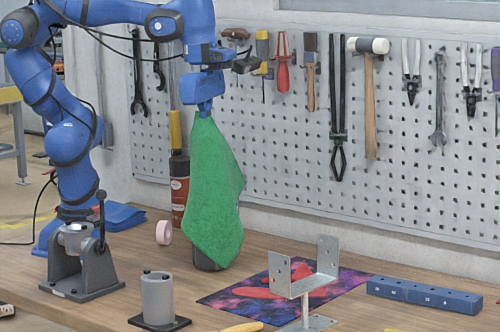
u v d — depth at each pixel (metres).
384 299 2.327
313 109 2.613
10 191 6.762
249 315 2.252
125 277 2.527
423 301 2.273
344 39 2.514
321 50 2.576
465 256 2.439
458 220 2.411
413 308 2.265
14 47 2.522
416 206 2.505
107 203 3.025
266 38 2.651
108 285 2.421
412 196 2.486
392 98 2.464
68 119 2.611
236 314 2.268
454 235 2.427
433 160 2.423
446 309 2.240
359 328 2.166
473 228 2.387
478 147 2.333
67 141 2.533
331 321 2.206
